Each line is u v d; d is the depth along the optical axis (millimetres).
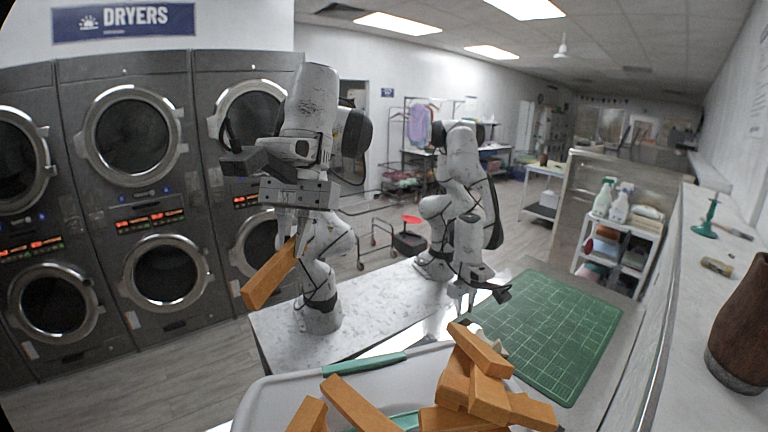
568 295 1089
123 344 1671
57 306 1634
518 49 4659
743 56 1506
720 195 1354
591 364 756
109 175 1383
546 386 700
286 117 441
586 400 646
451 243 907
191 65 1604
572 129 10678
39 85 1002
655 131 8327
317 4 2858
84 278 1407
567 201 2368
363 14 3277
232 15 1768
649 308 883
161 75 1449
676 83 4729
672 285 503
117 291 1589
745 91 1386
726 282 496
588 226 2264
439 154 1186
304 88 428
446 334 906
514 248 3667
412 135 5199
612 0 1982
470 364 373
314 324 980
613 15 2307
